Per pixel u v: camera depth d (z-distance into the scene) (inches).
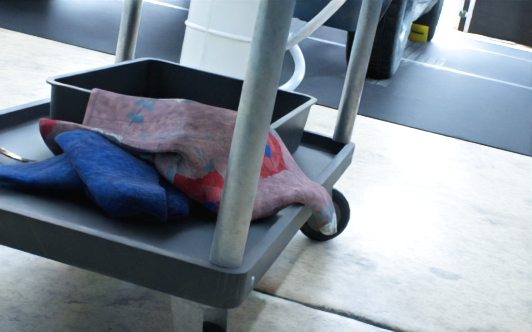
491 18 298.89
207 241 33.89
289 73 118.50
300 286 45.44
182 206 34.85
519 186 79.71
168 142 35.29
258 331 39.22
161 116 39.12
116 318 37.62
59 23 120.05
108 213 33.71
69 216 33.46
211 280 28.87
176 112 38.92
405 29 138.79
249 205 28.69
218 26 82.16
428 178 75.38
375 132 90.84
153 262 29.23
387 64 126.95
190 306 30.55
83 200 35.58
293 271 47.33
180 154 35.49
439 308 46.43
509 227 65.19
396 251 54.25
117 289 40.50
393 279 49.29
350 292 46.05
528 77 184.69
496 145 97.05
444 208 66.70
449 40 245.11
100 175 34.00
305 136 53.50
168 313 39.13
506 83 163.56
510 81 168.81
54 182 34.72
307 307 42.97
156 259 29.19
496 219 66.68
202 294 29.04
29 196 34.72
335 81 120.05
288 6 27.11
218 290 28.89
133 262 29.40
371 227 58.08
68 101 40.92
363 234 56.24
